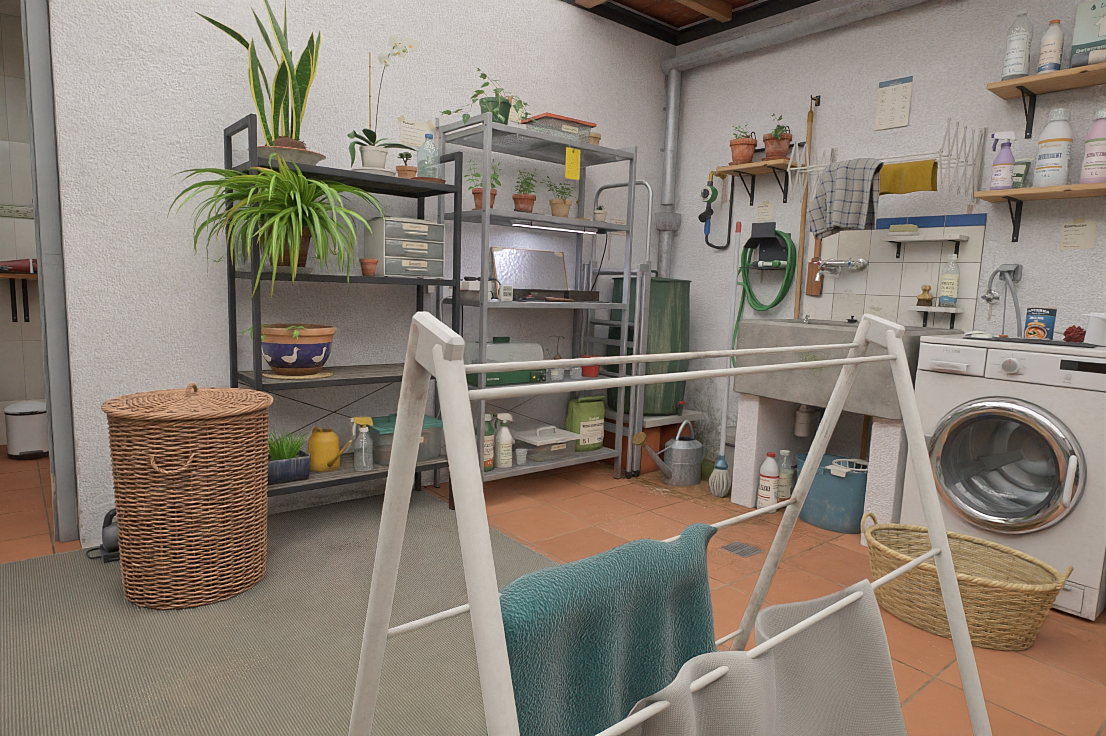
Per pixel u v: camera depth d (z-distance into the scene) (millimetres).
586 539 2592
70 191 2180
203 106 2391
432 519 2729
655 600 618
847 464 2865
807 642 564
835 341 2627
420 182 2562
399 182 2507
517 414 3484
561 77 3390
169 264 2386
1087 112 2453
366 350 2903
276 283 2628
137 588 1923
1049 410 2111
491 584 345
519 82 3233
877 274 3062
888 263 3021
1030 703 1646
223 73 2418
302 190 2246
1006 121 2650
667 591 624
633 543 623
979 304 2757
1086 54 2298
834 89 3180
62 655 1679
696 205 3846
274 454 2464
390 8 2782
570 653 567
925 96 2873
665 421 3530
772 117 3440
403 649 1767
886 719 555
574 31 3407
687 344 3599
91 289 2248
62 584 2051
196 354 2477
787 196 3400
